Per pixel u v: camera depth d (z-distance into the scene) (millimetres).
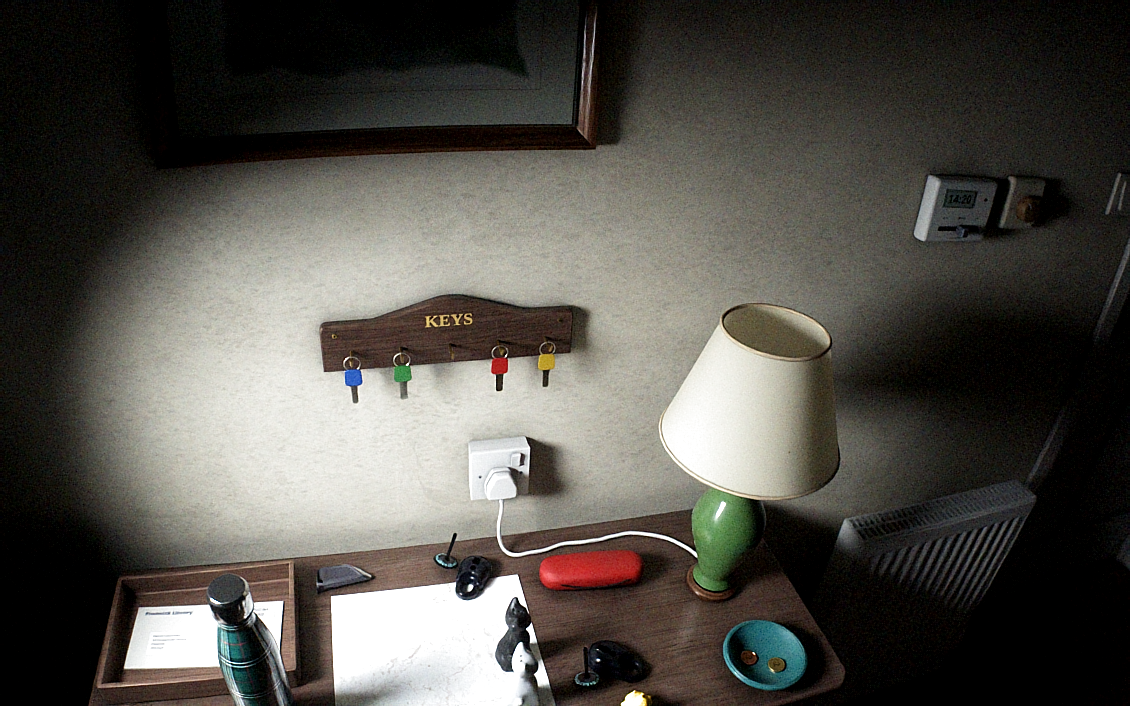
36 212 753
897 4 883
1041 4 928
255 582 1016
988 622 1975
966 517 1332
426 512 1130
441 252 918
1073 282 1251
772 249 1038
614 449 1157
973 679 1795
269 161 805
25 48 661
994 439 1428
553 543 1145
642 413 1133
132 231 800
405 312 930
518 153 876
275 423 983
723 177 959
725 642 957
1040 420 1446
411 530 1142
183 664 874
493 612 1015
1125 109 1070
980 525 1358
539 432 1103
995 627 1956
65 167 739
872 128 974
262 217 836
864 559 1294
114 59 698
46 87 689
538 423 1093
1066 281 1244
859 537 1280
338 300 916
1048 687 1750
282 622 960
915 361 1235
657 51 850
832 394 856
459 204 892
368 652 937
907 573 1369
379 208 869
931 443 1369
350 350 937
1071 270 1232
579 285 991
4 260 768
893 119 974
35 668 1112
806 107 934
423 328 947
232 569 993
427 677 911
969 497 1387
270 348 925
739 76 890
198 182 794
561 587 1042
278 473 1026
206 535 1051
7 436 882
